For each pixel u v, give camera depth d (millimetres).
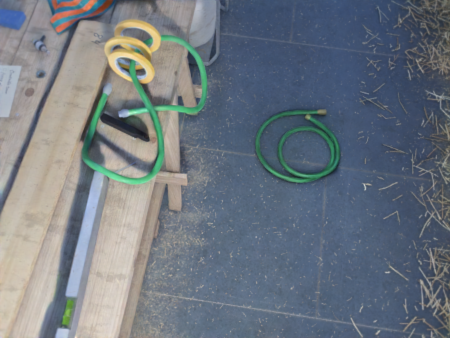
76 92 1189
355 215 1914
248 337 1713
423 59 2246
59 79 1204
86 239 999
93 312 986
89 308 989
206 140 2045
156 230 1836
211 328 1724
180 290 1779
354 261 1836
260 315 1746
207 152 2021
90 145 1148
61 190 1098
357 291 1788
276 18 2335
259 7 2362
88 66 1222
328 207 1927
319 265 1827
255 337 1714
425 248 1862
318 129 2060
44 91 1210
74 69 1218
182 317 1738
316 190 1957
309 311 1755
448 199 1950
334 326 1734
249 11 2350
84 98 1182
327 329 1729
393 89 2172
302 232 1881
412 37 2300
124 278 1016
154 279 1794
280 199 1938
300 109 2119
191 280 1795
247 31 2298
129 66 1213
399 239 1876
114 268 1025
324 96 2149
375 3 2386
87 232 1005
